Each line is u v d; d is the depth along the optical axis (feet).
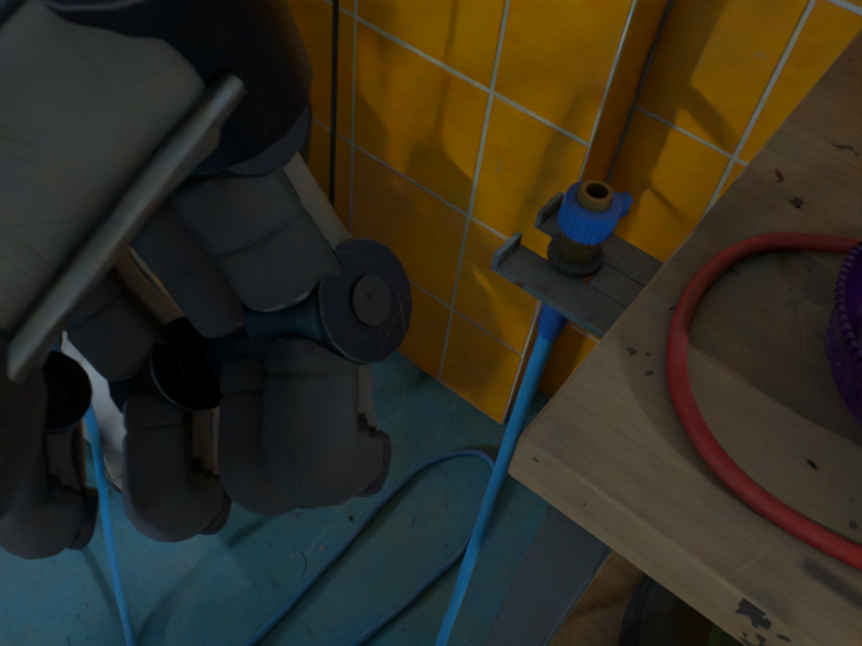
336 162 4.013
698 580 1.163
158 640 3.664
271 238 0.279
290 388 0.296
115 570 3.670
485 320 4.025
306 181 0.296
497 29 2.920
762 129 2.883
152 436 0.364
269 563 3.927
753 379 1.348
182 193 0.275
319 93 3.773
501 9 2.858
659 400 1.303
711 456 1.216
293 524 4.059
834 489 1.235
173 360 0.371
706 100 2.950
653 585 3.089
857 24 2.487
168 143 0.177
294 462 0.293
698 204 3.240
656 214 3.400
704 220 1.572
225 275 0.295
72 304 0.164
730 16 2.713
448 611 2.750
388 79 3.428
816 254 1.545
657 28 2.869
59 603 3.719
